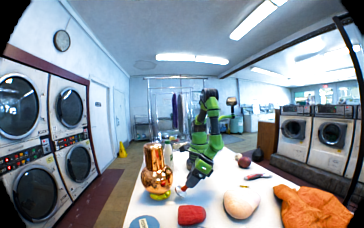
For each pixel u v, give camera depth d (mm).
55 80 756
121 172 1900
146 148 372
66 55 870
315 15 591
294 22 1017
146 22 1488
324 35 856
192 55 3020
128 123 4111
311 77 3509
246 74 4692
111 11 1013
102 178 1575
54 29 497
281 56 2454
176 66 3835
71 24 743
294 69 3162
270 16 1126
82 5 655
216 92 410
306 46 1533
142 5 1077
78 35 985
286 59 2552
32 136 437
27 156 335
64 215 525
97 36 1472
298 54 2034
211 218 273
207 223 254
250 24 1380
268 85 6041
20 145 276
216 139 379
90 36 1286
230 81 5334
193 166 384
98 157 1853
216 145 377
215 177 530
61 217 455
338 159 567
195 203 356
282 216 182
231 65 3740
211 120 398
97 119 2000
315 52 1578
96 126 1941
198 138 615
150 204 346
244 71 4300
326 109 811
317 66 2260
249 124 4871
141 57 2845
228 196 317
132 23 1434
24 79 302
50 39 504
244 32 1649
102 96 2238
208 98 409
